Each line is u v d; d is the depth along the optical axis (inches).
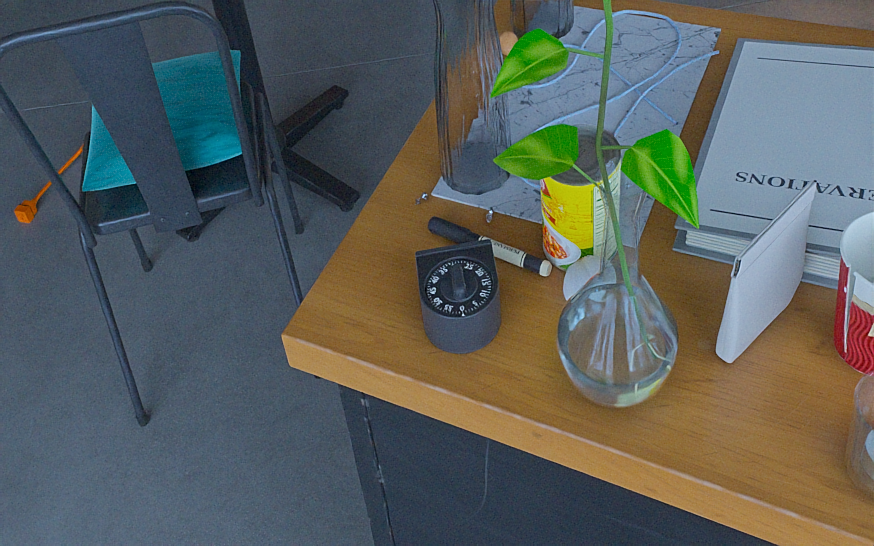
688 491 29.92
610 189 27.68
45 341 88.88
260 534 72.83
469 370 33.18
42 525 75.72
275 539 72.39
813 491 28.77
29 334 89.71
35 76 118.99
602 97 25.45
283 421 79.61
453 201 39.09
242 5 89.87
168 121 64.61
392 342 34.43
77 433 81.33
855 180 35.04
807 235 33.62
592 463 31.33
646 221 37.04
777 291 31.95
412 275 36.55
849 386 31.07
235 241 95.05
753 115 38.54
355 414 38.73
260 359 84.41
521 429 32.00
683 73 42.84
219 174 73.14
